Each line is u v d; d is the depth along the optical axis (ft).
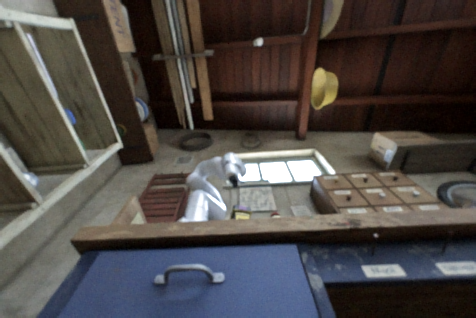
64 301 1.148
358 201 3.343
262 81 7.182
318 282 1.138
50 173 3.503
